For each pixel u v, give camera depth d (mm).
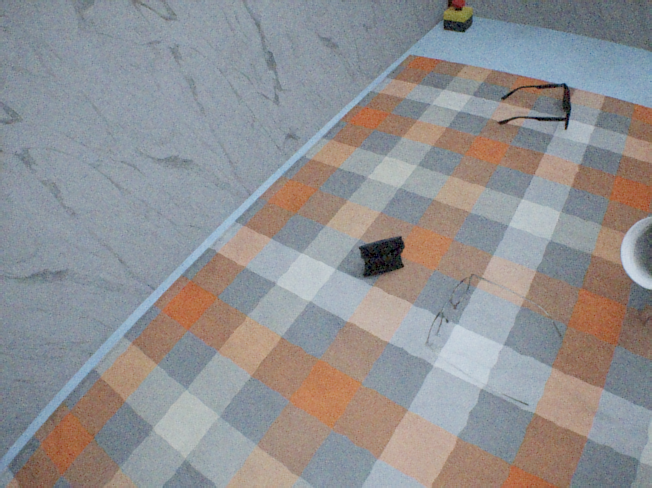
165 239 693
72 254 556
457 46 1144
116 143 559
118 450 527
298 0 750
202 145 691
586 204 704
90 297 602
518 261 648
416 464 478
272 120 813
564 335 556
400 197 775
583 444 460
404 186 793
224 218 796
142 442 532
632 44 1051
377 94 1021
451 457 477
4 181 444
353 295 649
